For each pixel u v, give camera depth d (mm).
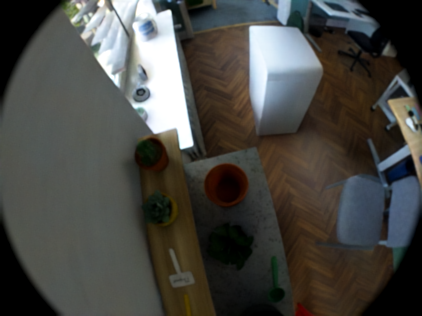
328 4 1473
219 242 505
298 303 1202
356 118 1710
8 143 139
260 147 1760
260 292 638
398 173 1229
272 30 1110
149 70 1171
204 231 761
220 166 719
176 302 400
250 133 1820
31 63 175
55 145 242
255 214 756
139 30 1196
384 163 1350
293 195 1571
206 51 2311
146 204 425
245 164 833
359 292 1098
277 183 1627
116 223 376
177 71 1123
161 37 1307
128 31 506
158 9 1677
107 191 378
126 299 295
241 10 2661
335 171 1571
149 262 461
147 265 444
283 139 1754
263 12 2581
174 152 543
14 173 146
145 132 714
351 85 1863
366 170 1510
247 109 1914
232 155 855
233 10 2683
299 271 1332
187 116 993
